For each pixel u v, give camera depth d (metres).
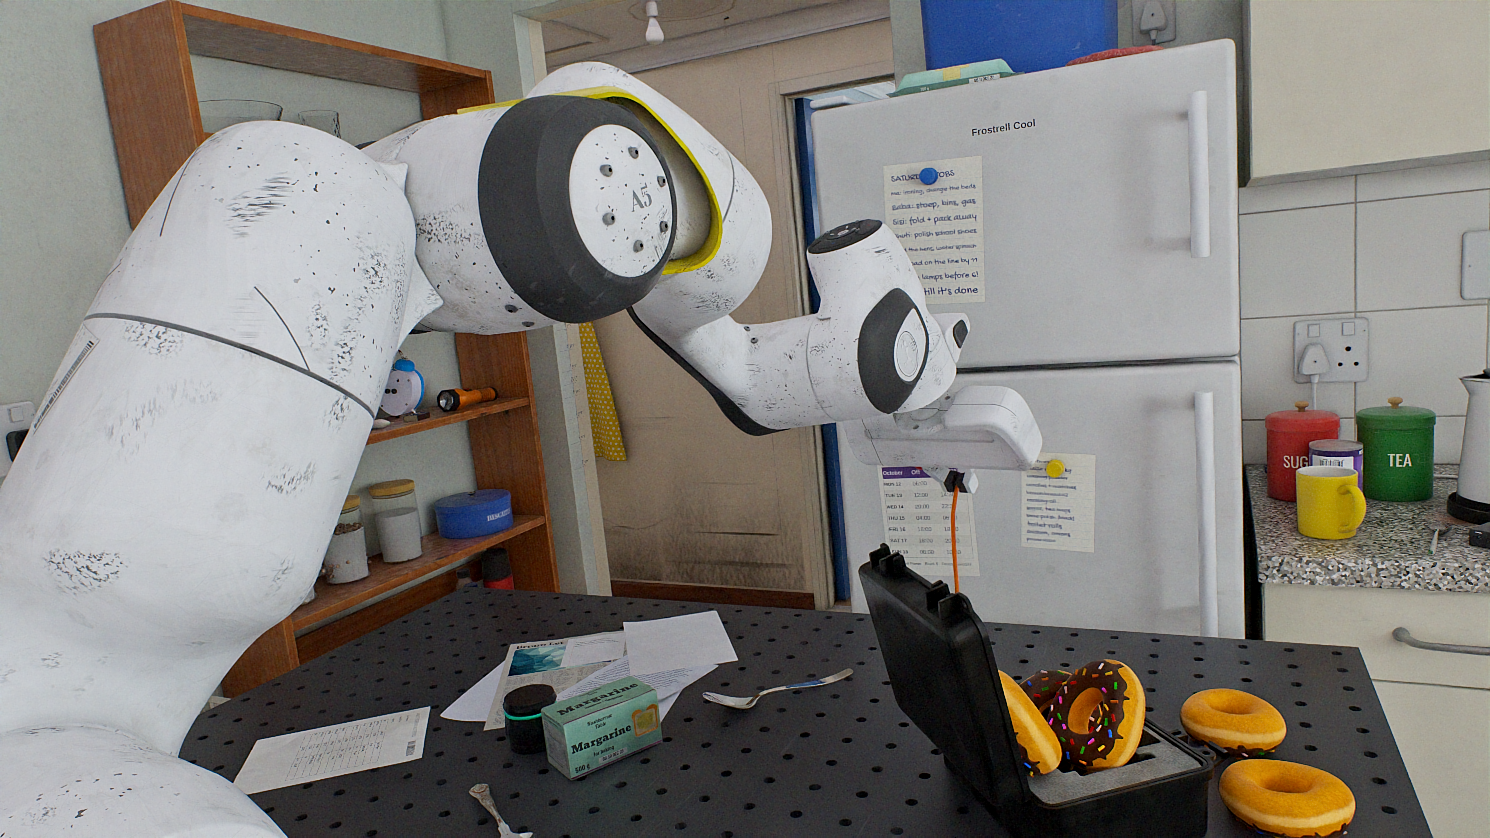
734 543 3.980
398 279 0.398
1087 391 1.355
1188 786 0.802
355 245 0.374
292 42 1.883
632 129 0.432
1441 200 1.669
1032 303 1.366
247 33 1.797
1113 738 0.819
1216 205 1.243
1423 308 1.709
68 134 1.700
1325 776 0.822
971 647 0.732
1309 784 0.824
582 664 1.331
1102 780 0.807
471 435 2.571
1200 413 1.241
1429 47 1.381
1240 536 1.306
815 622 1.412
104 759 0.300
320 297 0.359
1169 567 1.351
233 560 0.333
